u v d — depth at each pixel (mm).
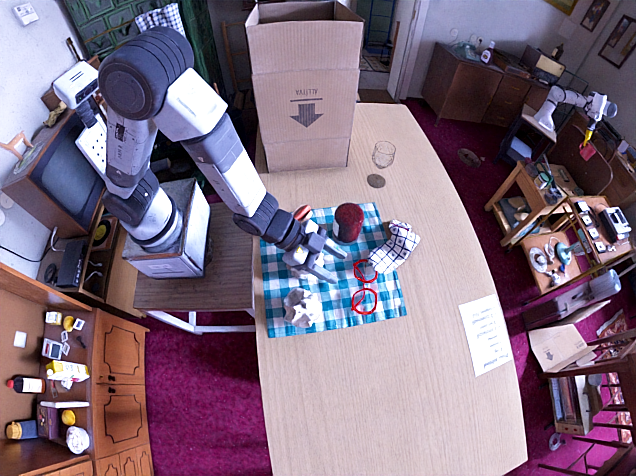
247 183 391
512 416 437
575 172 1208
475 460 389
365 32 3217
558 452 769
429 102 2168
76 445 451
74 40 780
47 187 591
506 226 1514
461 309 604
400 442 439
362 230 720
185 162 1909
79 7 625
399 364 540
